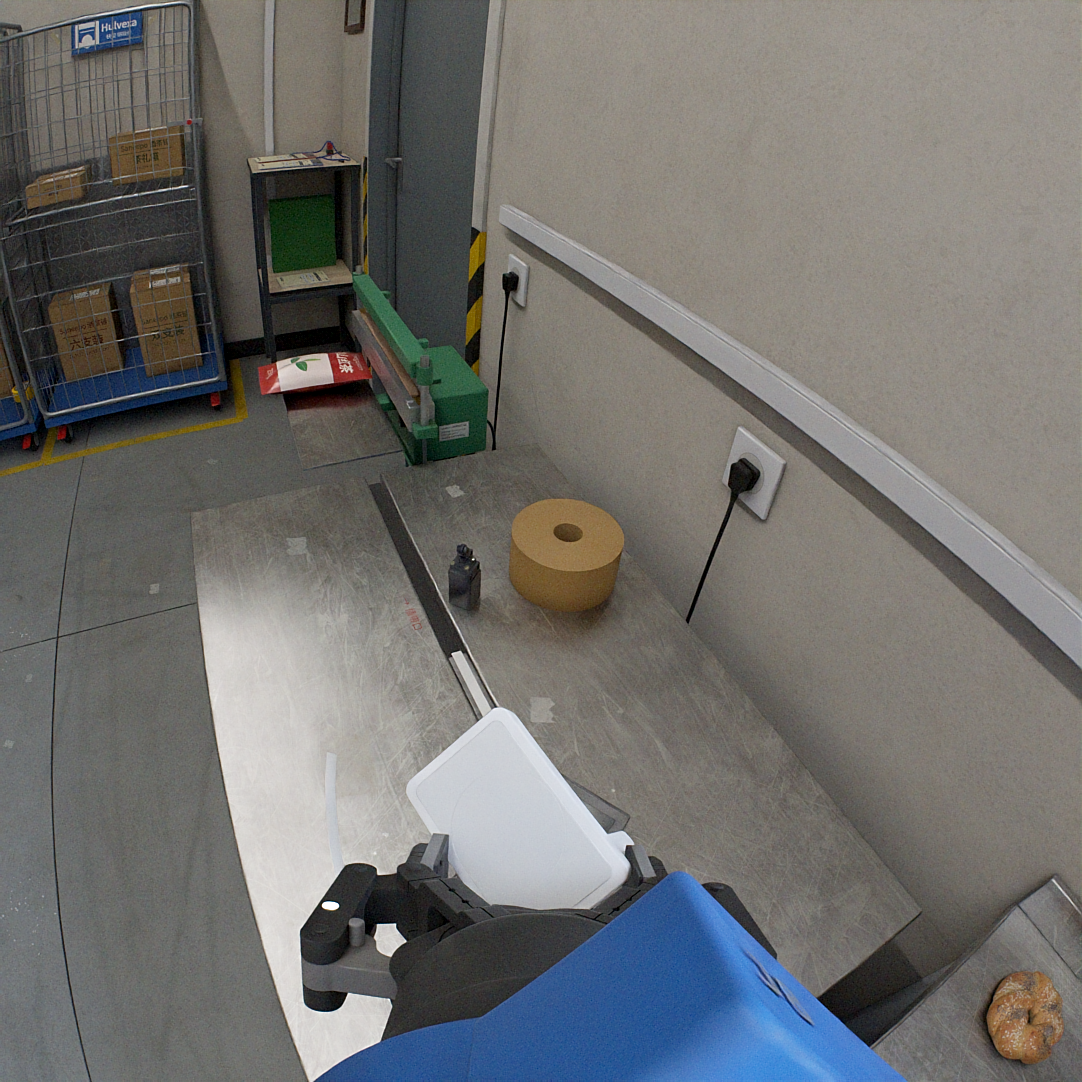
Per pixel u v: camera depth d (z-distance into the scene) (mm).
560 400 1190
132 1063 785
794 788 657
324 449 1068
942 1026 421
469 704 698
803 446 699
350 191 2456
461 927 168
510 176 1165
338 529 887
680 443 900
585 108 896
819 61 530
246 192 2422
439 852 230
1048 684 483
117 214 2170
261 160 2240
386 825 573
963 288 483
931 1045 408
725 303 753
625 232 892
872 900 558
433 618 810
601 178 909
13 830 1062
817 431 651
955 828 595
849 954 514
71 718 1325
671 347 867
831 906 553
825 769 769
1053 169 378
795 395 666
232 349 2817
